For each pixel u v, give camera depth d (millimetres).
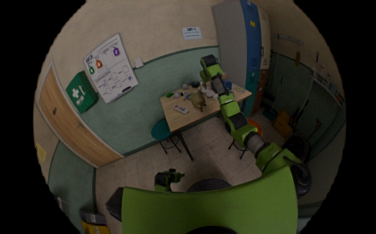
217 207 72
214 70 339
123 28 373
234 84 908
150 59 710
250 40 491
